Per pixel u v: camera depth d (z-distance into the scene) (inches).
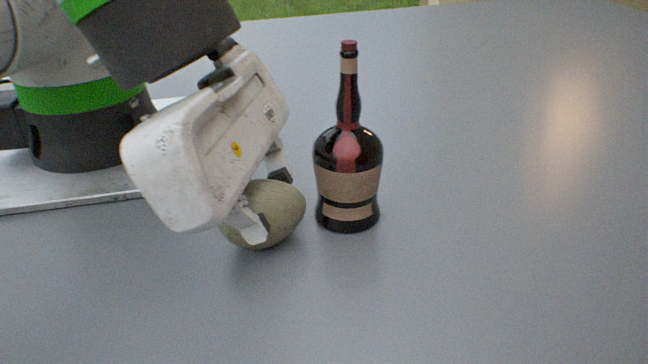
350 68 14.73
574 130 23.16
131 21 11.77
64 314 14.27
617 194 18.35
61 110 19.84
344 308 13.98
